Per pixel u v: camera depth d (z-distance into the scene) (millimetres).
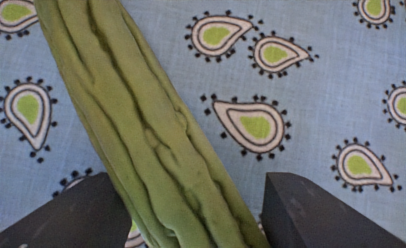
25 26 109
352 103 119
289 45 119
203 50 115
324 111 118
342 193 114
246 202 110
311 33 121
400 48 125
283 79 117
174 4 116
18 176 103
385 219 115
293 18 121
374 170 117
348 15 124
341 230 65
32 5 111
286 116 116
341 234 64
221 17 118
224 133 112
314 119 117
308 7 123
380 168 117
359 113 119
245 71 116
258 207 110
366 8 125
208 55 115
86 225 65
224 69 115
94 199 77
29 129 105
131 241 104
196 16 117
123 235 89
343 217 70
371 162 117
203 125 112
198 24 116
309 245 60
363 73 122
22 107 106
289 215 71
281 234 78
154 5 116
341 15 124
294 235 67
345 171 115
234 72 116
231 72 115
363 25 124
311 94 118
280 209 79
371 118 119
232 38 117
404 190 117
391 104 121
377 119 120
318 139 116
